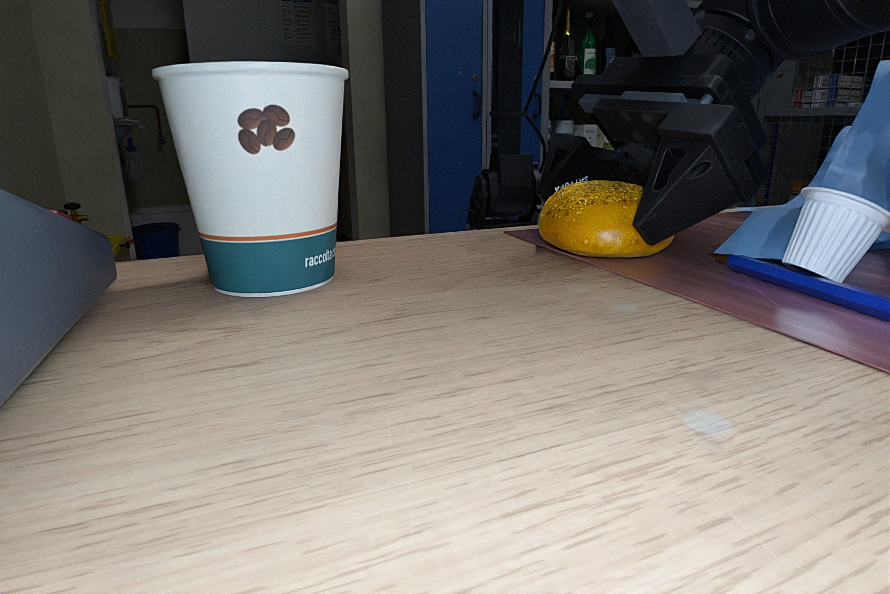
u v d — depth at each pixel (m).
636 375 0.158
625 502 0.105
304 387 0.153
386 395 0.148
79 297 0.191
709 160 0.240
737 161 0.239
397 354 0.174
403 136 2.354
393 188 2.581
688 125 0.240
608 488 0.109
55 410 0.141
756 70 0.284
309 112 0.215
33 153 1.840
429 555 0.092
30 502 0.105
